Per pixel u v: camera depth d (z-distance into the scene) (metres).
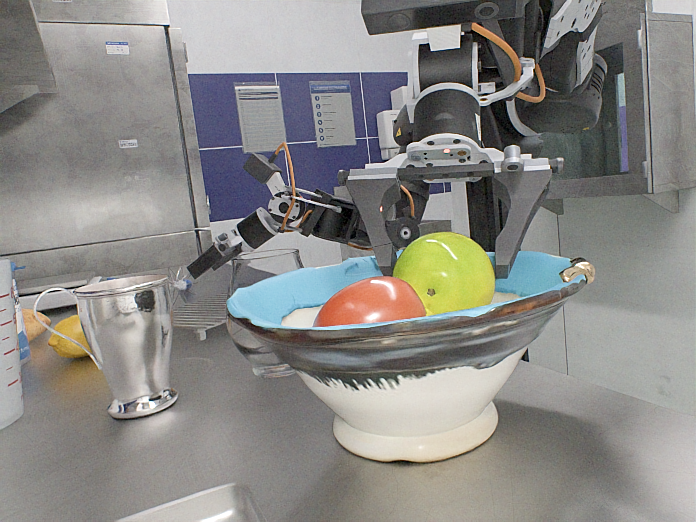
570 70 0.653
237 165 2.423
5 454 0.392
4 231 1.441
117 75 1.537
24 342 0.650
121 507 0.302
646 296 1.976
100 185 1.536
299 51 2.516
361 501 0.281
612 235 2.066
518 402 0.380
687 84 1.691
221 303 0.808
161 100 1.593
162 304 0.436
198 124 2.337
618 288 2.079
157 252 1.616
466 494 0.276
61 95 1.478
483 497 0.272
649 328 1.986
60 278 1.099
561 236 2.296
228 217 2.421
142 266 1.600
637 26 1.595
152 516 0.256
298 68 2.520
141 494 0.313
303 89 2.538
